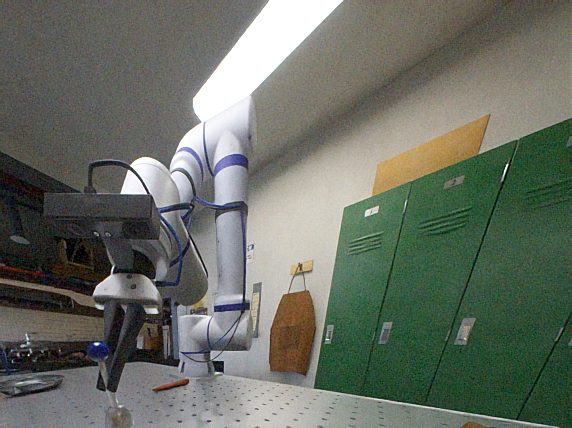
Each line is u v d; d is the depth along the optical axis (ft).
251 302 7.121
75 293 17.715
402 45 3.512
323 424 1.328
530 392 2.896
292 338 6.260
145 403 1.808
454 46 3.461
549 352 2.718
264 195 6.141
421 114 3.843
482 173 2.786
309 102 4.347
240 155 1.797
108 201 0.612
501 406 3.085
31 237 23.942
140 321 0.854
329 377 4.691
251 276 7.005
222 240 2.097
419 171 3.322
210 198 7.285
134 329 0.832
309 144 5.122
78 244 25.988
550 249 2.566
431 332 3.428
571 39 2.834
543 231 2.573
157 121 4.691
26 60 3.645
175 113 4.529
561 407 2.741
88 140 5.118
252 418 1.441
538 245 2.616
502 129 3.319
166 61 3.680
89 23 3.228
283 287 6.323
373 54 3.620
